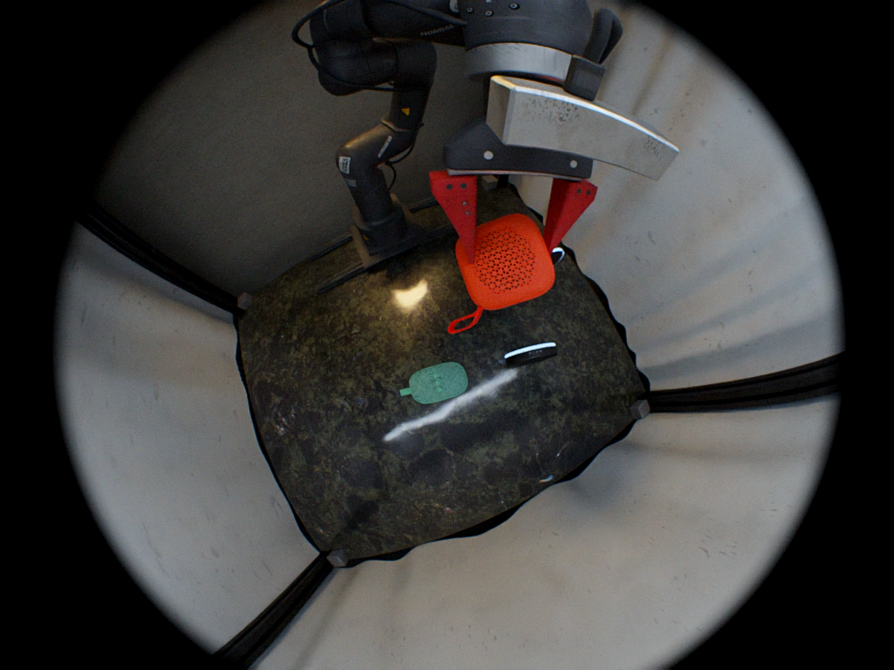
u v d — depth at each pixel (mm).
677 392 332
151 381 167
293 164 440
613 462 361
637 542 141
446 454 440
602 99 172
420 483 425
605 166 294
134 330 140
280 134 322
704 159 99
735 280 152
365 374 482
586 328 500
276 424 452
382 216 446
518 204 597
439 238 564
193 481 182
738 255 128
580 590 127
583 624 72
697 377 295
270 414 458
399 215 465
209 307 421
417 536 391
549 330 500
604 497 287
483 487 421
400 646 96
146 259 151
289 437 445
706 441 198
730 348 189
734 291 158
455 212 146
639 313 422
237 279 663
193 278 319
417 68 141
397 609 185
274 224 590
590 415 451
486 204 595
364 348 496
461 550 337
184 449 201
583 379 471
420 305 518
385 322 510
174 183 178
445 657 73
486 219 579
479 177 886
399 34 51
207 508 176
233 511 233
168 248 304
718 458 140
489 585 217
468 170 116
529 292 192
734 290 158
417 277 536
